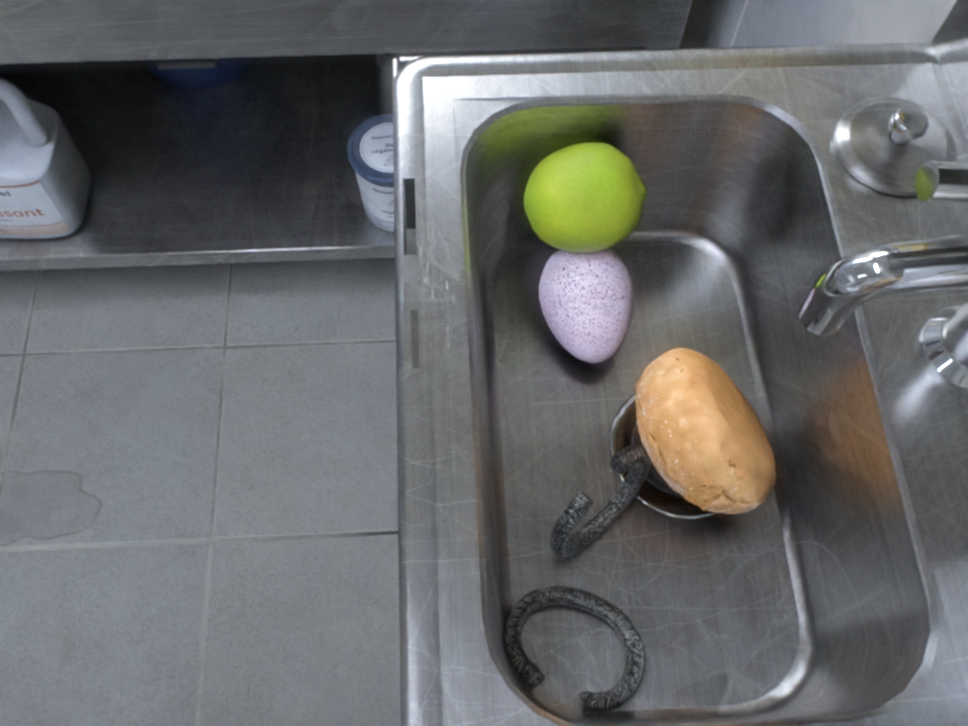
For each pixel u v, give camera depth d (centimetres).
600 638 54.6
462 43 95.5
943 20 59.9
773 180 59.1
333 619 128.5
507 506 57.9
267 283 151.1
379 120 124.3
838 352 52.2
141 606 128.9
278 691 124.4
